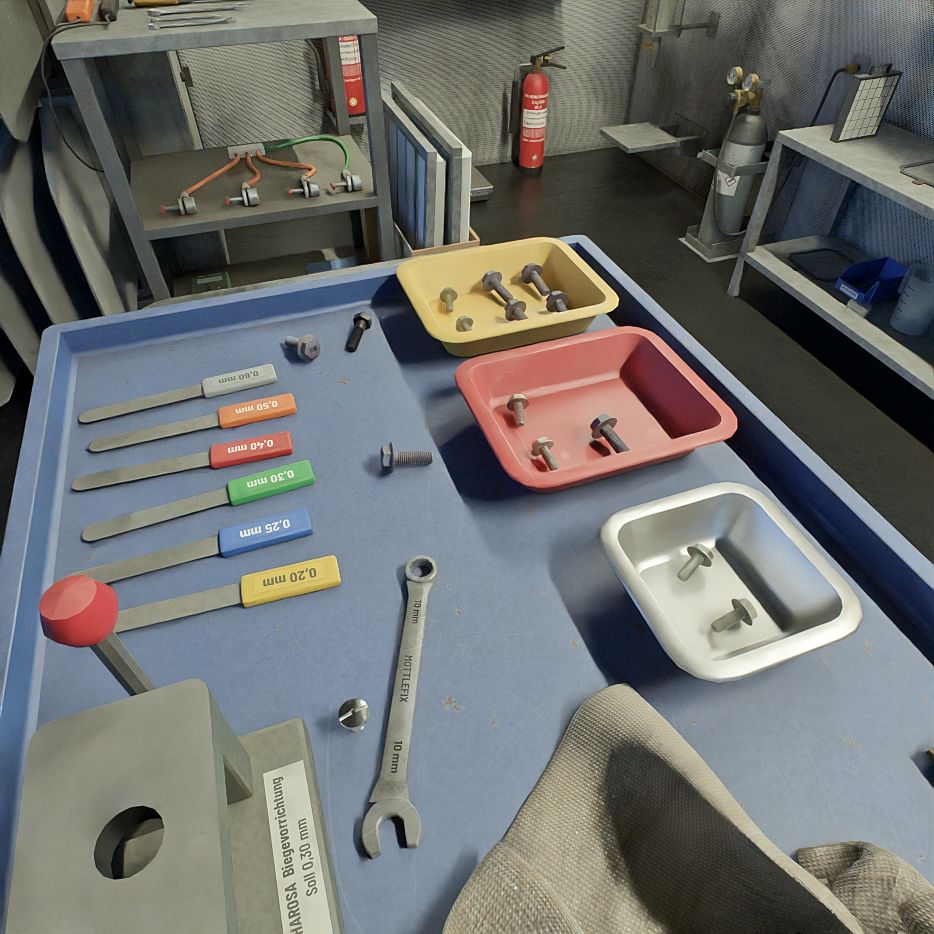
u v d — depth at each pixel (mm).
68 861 178
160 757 197
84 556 352
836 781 270
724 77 2476
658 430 420
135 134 1787
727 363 1943
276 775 258
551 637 317
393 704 289
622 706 273
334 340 496
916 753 278
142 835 243
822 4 2020
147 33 1275
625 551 334
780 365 1935
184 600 329
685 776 234
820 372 1911
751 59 2334
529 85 2714
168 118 1819
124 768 195
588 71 2914
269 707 292
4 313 1520
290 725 273
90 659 309
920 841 254
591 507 376
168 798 189
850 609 293
